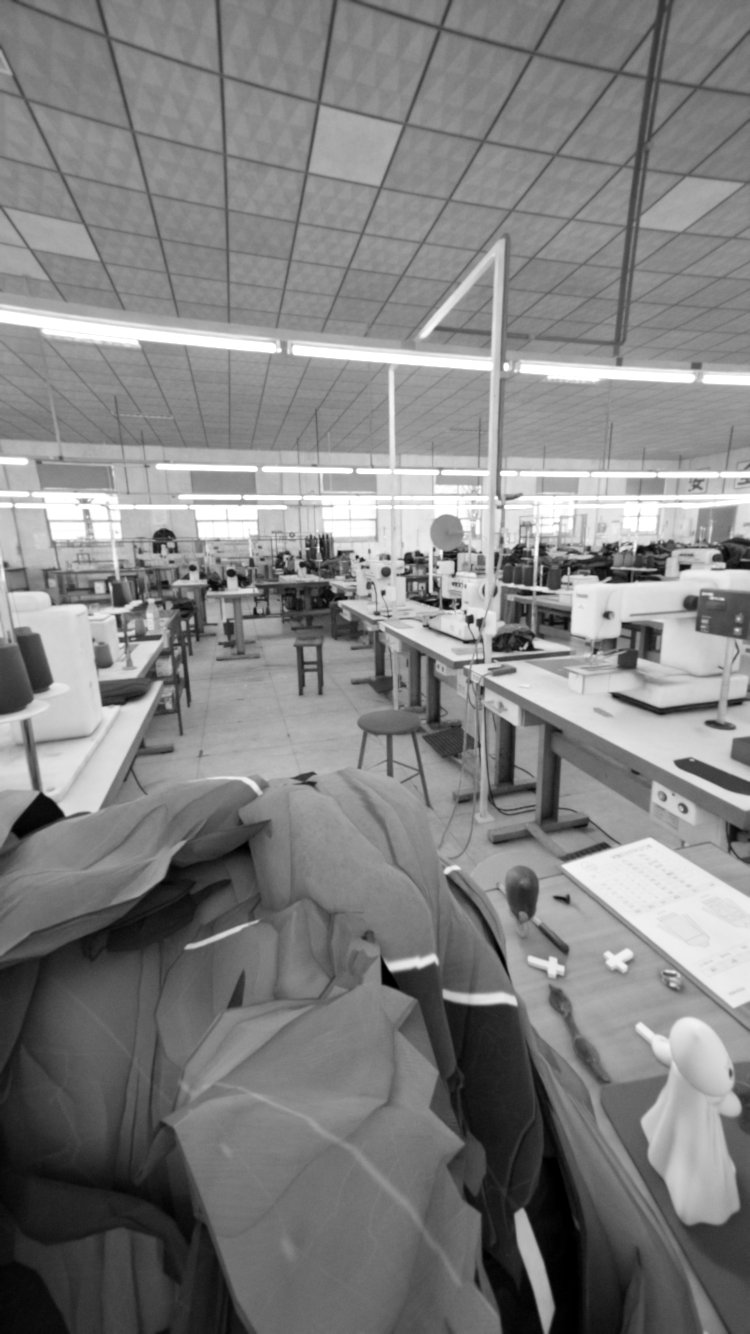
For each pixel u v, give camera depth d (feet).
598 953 2.292
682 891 2.665
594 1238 1.172
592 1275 1.156
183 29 10.086
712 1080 1.398
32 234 15.915
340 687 14.695
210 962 0.944
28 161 13.205
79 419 37.258
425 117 11.754
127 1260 0.893
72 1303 0.867
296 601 27.246
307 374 27.890
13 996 0.937
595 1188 1.218
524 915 2.306
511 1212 1.063
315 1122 0.615
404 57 10.508
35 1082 0.902
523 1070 1.100
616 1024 1.975
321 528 52.908
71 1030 0.931
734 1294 1.367
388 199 14.180
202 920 1.049
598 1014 2.012
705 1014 2.024
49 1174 0.882
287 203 14.278
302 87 11.042
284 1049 0.698
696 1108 1.462
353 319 21.257
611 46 10.617
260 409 34.856
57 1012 0.936
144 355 24.982
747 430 47.398
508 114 11.793
